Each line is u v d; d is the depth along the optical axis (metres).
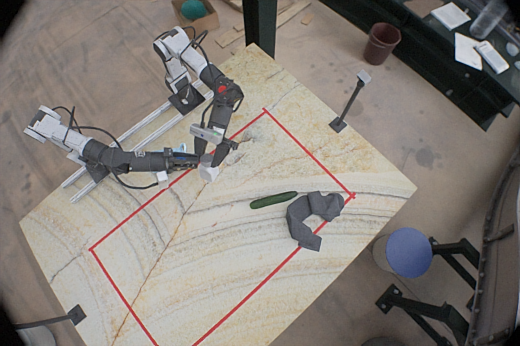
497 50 1.690
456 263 1.495
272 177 1.054
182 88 1.029
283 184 1.044
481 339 0.802
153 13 2.319
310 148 1.095
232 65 1.233
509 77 1.609
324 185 1.044
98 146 0.650
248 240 0.974
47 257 0.942
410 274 1.355
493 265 1.114
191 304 0.901
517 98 1.551
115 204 1.015
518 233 1.060
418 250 1.396
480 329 0.869
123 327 0.870
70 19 2.335
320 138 1.110
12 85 2.084
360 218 1.002
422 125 1.940
